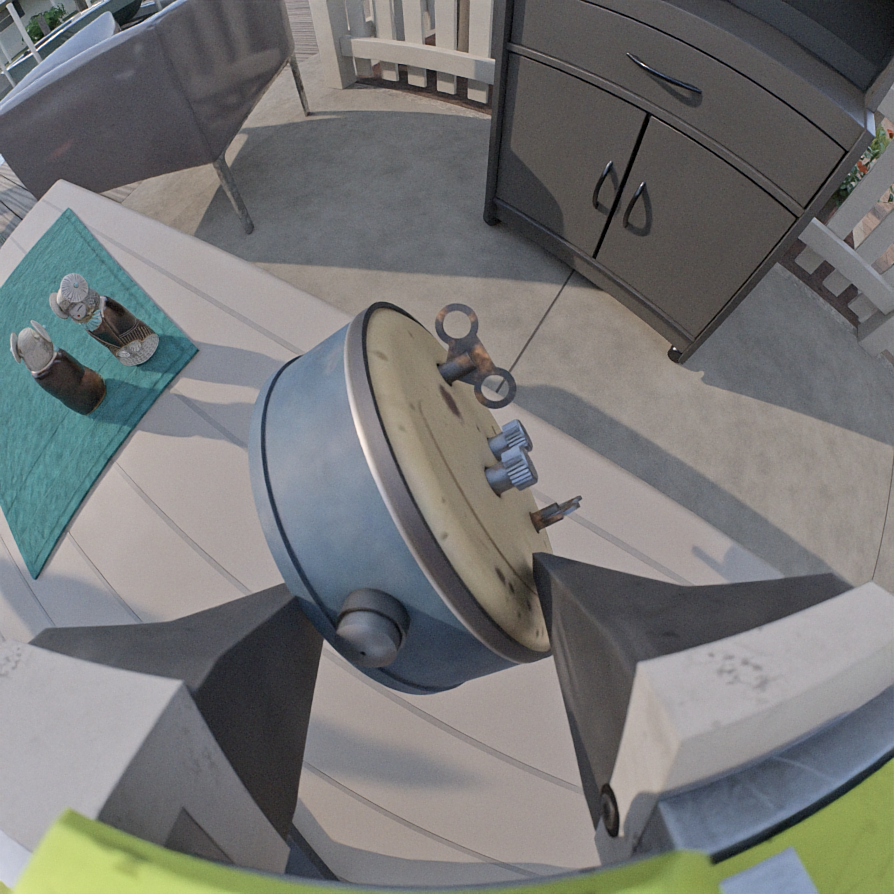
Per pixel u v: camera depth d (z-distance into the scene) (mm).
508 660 85
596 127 614
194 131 717
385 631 67
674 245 704
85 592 279
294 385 90
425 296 1028
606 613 54
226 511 302
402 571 72
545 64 564
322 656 272
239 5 630
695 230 641
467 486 88
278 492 80
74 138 623
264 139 1262
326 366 86
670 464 902
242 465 312
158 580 285
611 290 949
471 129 1239
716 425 928
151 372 332
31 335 227
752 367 974
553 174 779
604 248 849
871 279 822
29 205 1322
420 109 1284
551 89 602
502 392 953
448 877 217
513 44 553
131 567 287
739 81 363
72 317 252
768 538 846
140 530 296
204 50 601
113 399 327
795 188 427
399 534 71
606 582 68
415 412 84
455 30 984
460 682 96
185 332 348
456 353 115
